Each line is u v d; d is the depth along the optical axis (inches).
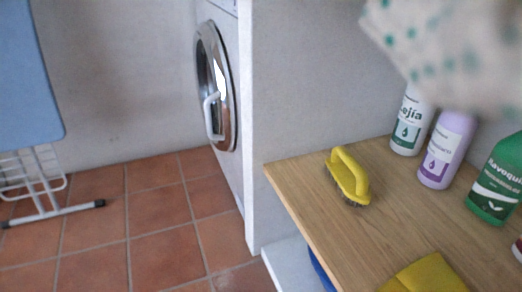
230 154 41.14
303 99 26.48
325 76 26.00
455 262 19.92
